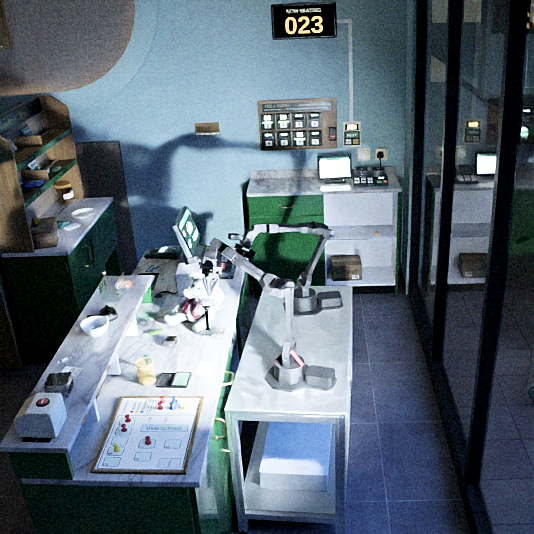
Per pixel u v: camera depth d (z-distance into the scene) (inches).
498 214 95.15
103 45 178.36
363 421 144.21
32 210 175.11
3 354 167.37
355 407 148.86
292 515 113.40
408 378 157.82
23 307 163.61
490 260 98.57
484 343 105.06
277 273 193.54
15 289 161.37
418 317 175.94
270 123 185.36
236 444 107.18
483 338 104.66
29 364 171.58
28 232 154.16
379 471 129.78
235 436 106.43
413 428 141.06
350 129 185.46
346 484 127.06
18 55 180.96
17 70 182.92
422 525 116.42
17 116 164.35
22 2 174.23
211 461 96.34
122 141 191.42
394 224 191.87
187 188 197.11
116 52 179.11
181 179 195.92
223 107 185.64
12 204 151.09
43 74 183.21
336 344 119.91
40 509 86.03
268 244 189.52
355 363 164.88
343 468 106.72
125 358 109.00
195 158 192.80
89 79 182.81
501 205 94.51
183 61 180.27
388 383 156.45
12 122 161.54
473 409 111.78
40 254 156.47
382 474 128.96
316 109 183.93
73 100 183.72
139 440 89.49
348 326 125.44
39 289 161.02
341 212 197.55
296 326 126.45
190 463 85.26
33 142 164.16
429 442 136.65
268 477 117.71
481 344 105.46
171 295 128.83
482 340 104.86
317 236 187.65
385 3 170.77
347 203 196.18
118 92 182.31
